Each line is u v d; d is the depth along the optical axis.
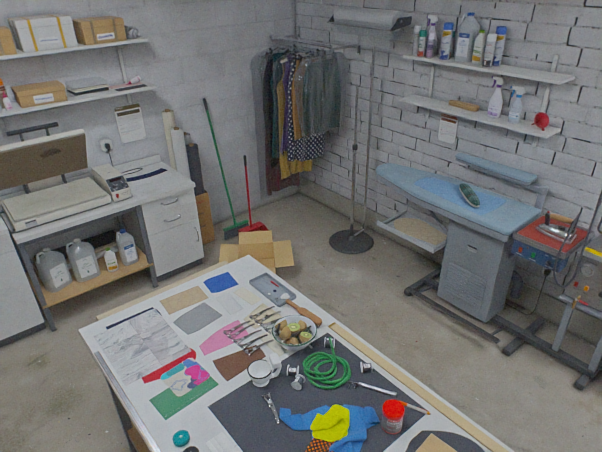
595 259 2.551
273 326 2.040
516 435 2.648
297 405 1.770
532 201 3.250
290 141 4.261
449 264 3.384
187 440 1.634
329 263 4.151
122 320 2.204
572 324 3.321
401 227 3.604
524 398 2.865
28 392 2.978
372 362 1.949
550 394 2.887
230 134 4.507
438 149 3.710
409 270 4.036
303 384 1.855
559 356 3.045
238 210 4.939
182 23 3.800
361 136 4.326
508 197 3.381
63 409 2.861
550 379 2.987
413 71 3.639
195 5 3.811
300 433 1.666
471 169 3.540
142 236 3.638
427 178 3.464
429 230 3.557
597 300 2.619
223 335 2.104
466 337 3.325
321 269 4.074
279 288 2.387
